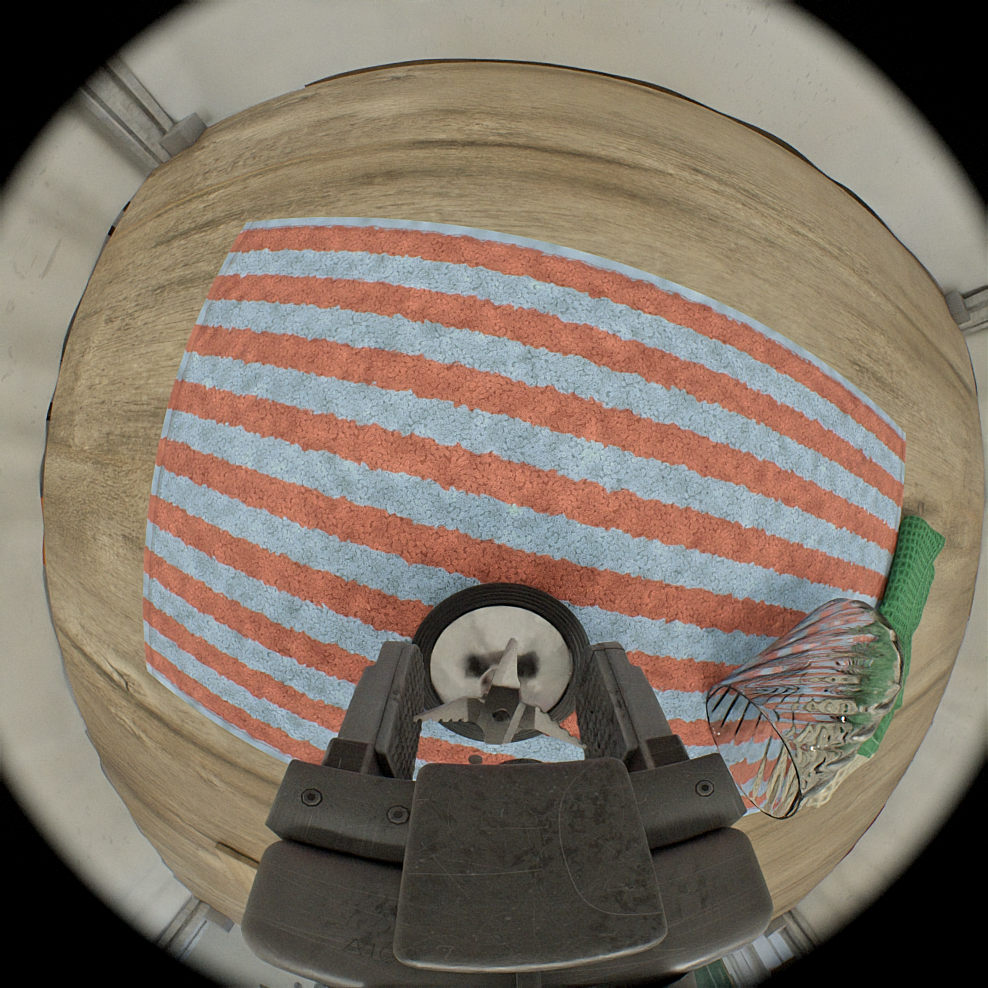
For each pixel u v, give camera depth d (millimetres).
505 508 152
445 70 168
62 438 164
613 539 151
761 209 159
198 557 154
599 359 153
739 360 152
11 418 111
